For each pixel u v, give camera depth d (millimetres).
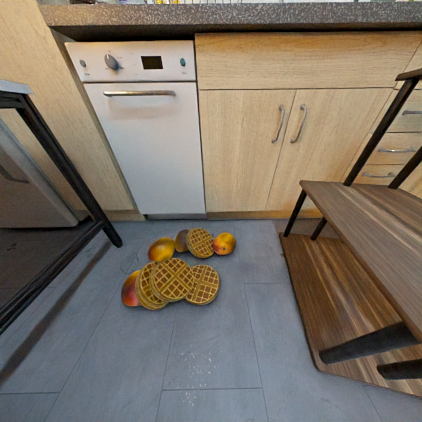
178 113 570
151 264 563
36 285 422
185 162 694
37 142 630
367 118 591
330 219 410
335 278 618
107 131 606
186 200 832
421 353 423
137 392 384
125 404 369
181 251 718
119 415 355
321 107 566
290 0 735
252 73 502
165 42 451
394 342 243
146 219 1022
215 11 396
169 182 759
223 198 829
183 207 864
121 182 757
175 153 666
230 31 447
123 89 523
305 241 799
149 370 417
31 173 700
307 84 522
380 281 257
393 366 361
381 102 558
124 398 377
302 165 712
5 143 615
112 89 522
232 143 644
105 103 547
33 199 773
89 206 631
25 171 680
